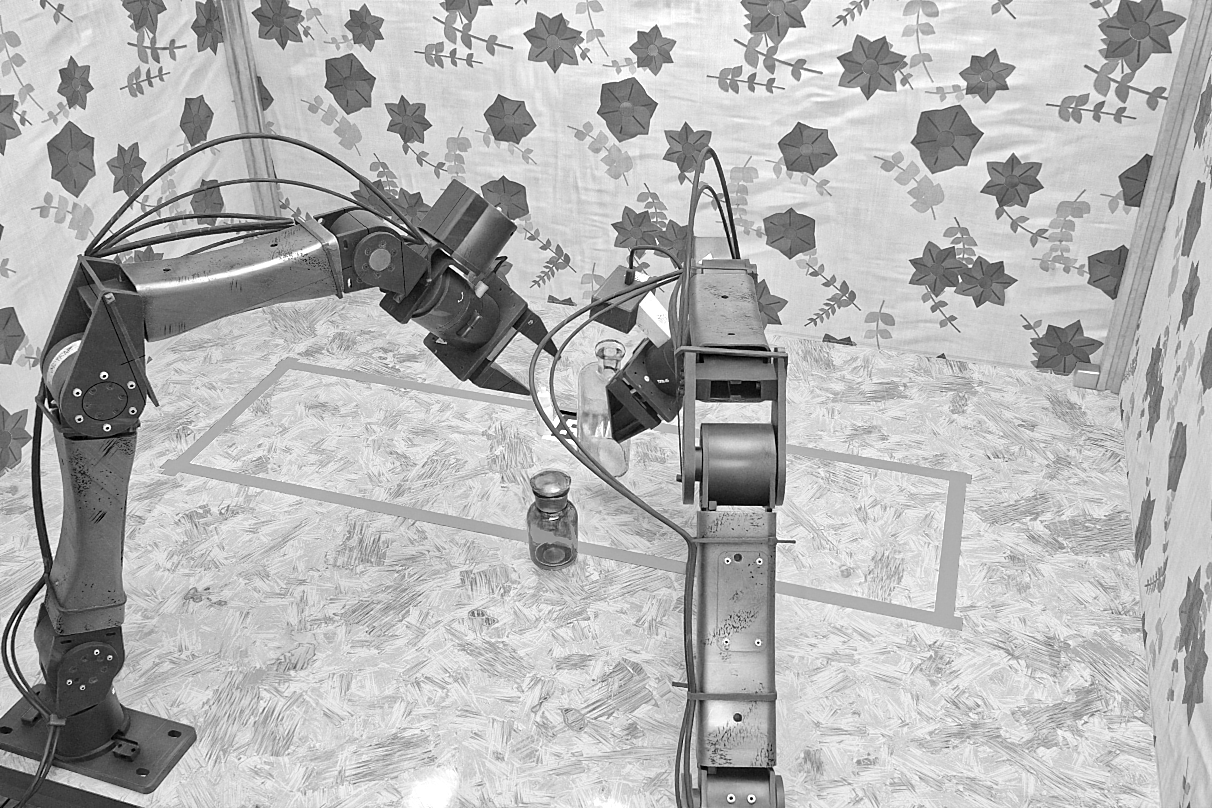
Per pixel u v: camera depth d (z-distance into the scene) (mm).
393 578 1286
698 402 1587
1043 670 1157
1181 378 1215
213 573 1296
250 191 1872
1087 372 1594
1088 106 1441
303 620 1230
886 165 1558
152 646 1200
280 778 1054
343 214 1020
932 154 1532
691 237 901
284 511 1391
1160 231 1463
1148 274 1496
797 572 1287
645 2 1545
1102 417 1545
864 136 1547
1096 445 1490
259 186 1872
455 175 1774
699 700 877
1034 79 1444
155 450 1503
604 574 1287
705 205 1671
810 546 1325
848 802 1025
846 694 1133
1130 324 1538
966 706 1119
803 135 1572
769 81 1548
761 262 1690
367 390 1623
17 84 1383
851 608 1237
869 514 1373
